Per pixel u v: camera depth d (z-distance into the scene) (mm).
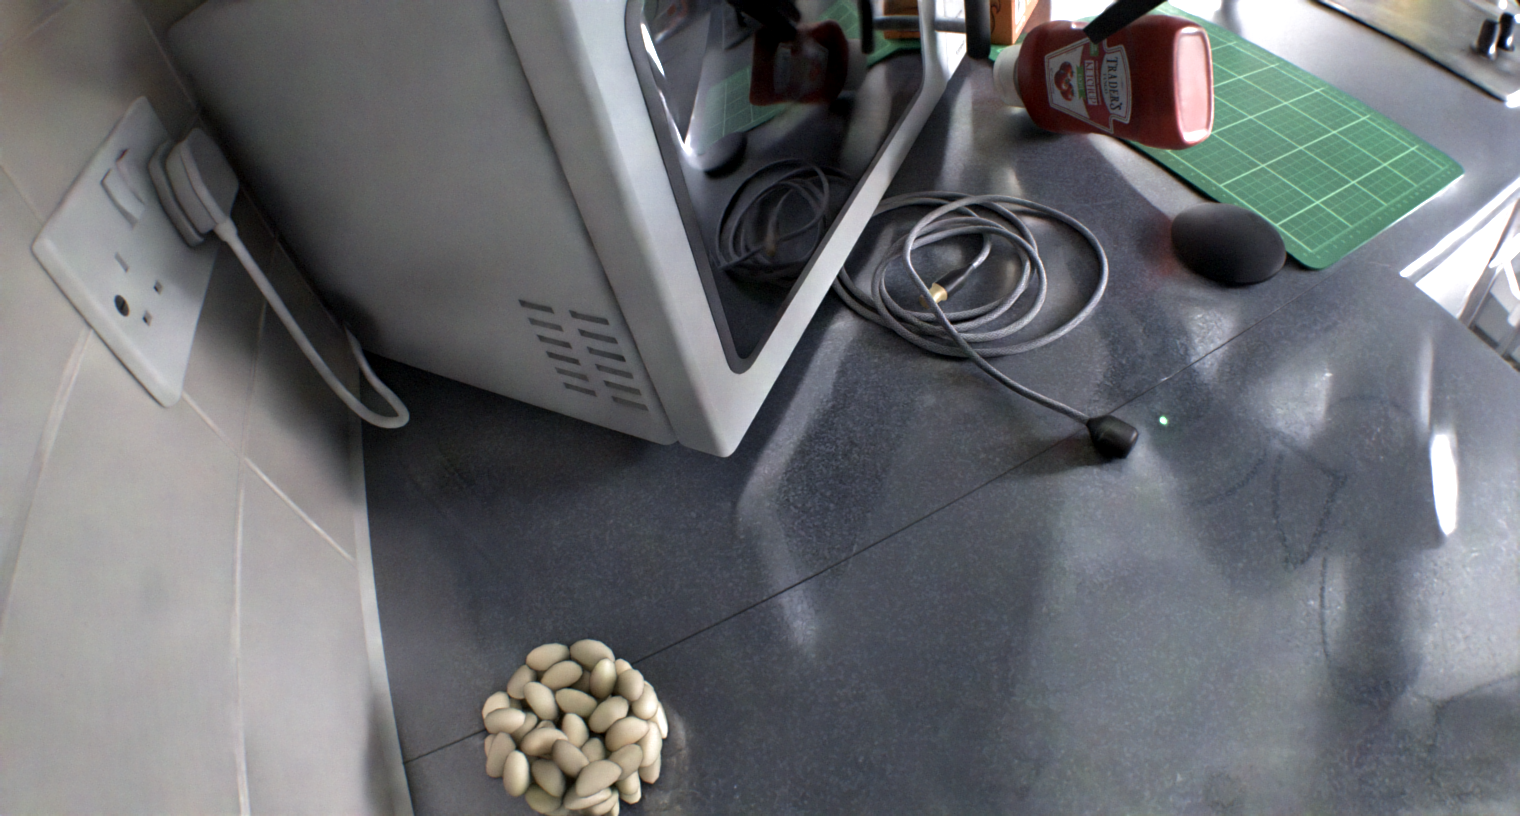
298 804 211
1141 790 241
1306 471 312
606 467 384
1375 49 566
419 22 216
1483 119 475
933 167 510
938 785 259
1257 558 291
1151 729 256
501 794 278
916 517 337
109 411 200
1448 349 337
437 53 224
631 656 313
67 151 206
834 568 327
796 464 366
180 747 168
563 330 325
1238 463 322
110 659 156
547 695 272
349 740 268
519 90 226
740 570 333
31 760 109
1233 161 466
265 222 407
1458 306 595
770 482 362
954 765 263
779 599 321
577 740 260
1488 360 326
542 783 240
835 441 371
